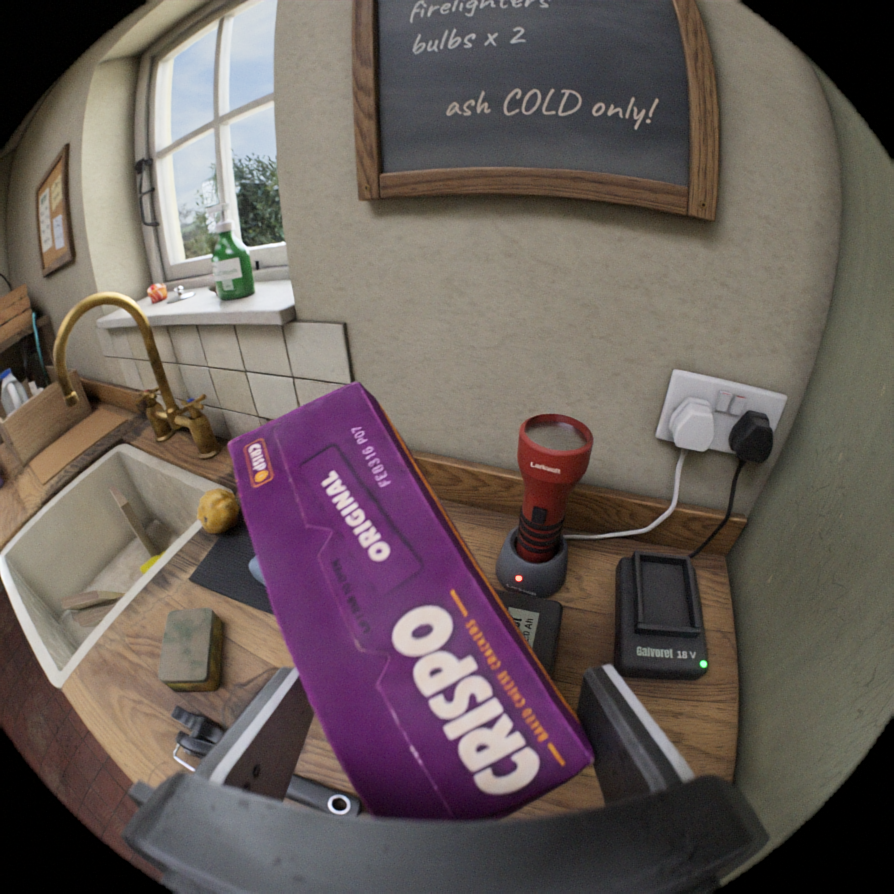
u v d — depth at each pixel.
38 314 0.943
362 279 0.440
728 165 0.233
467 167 0.321
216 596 0.416
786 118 0.168
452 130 0.303
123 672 0.302
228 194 0.641
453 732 0.083
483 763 0.077
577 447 0.331
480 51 0.244
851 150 0.120
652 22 0.165
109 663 0.306
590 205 0.311
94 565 0.654
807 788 0.087
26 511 0.504
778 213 0.233
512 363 0.433
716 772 0.212
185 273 0.781
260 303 0.517
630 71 0.212
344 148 0.352
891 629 0.100
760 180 0.225
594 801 0.223
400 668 0.094
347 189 0.381
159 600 0.399
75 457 0.664
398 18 0.236
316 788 0.232
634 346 0.370
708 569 0.424
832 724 0.116
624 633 0.342
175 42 0.401
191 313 0.537
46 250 0.683
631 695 0.081
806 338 0.280
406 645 0.098
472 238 0.371
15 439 0.601
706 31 0.146
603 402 0.417
